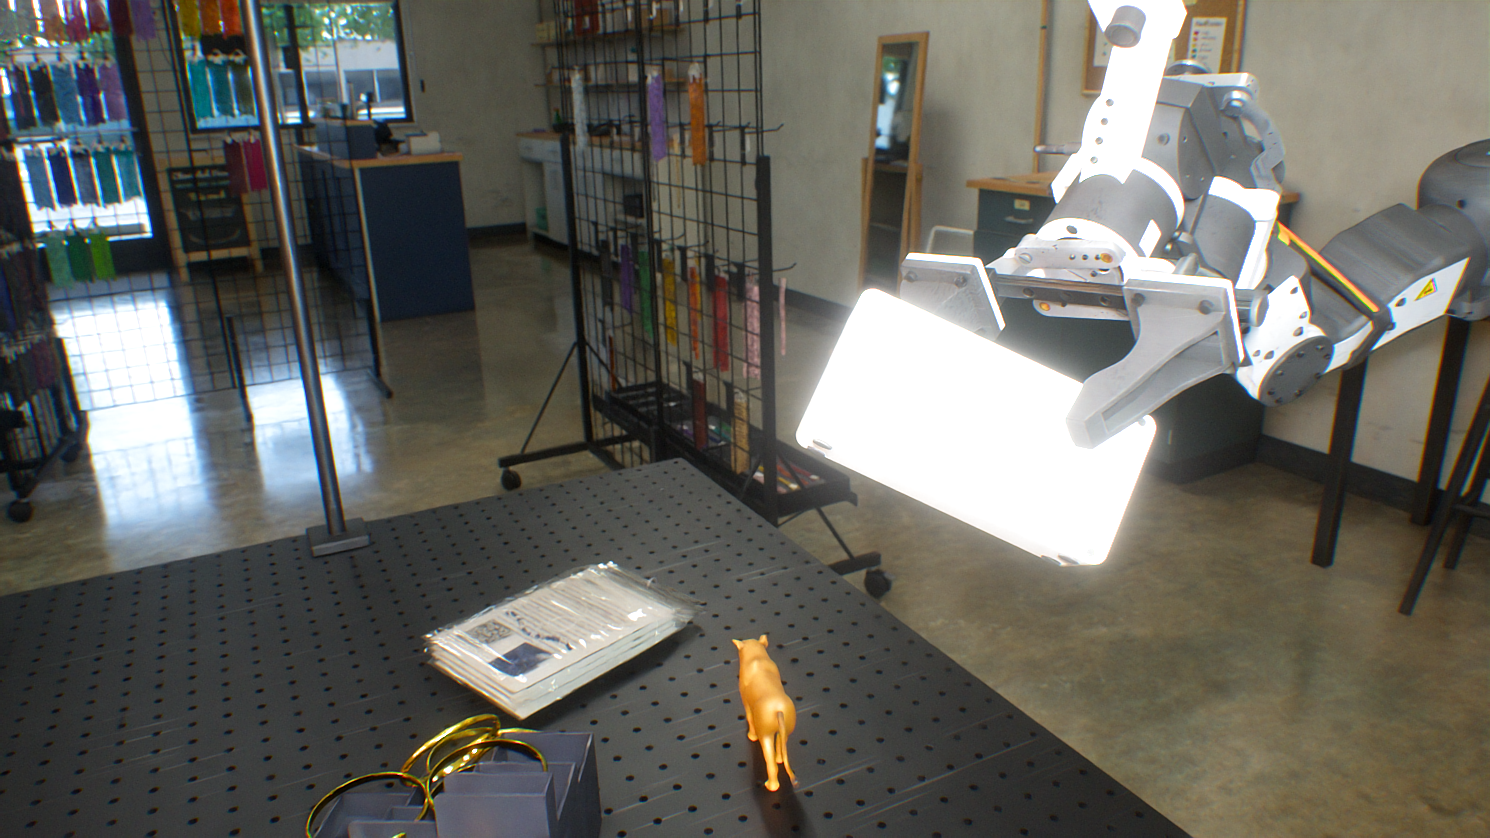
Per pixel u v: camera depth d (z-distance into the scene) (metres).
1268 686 2.195
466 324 5.765
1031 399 0.437
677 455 2.881
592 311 5.988
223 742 0.767
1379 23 2.833
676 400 3.379
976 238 3.789
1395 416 2.998
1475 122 2.666
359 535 1.091
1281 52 3.102
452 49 8.460
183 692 0.833
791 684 0.822
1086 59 3.743
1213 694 2.175
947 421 0.433
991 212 3.695
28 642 0.915
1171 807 1.846
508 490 3.383
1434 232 0.675
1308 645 2.344
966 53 4.310
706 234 6.746
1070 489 0.431
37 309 3.500
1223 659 2.302
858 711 0.784
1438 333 2.848
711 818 0.675
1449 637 2.353
